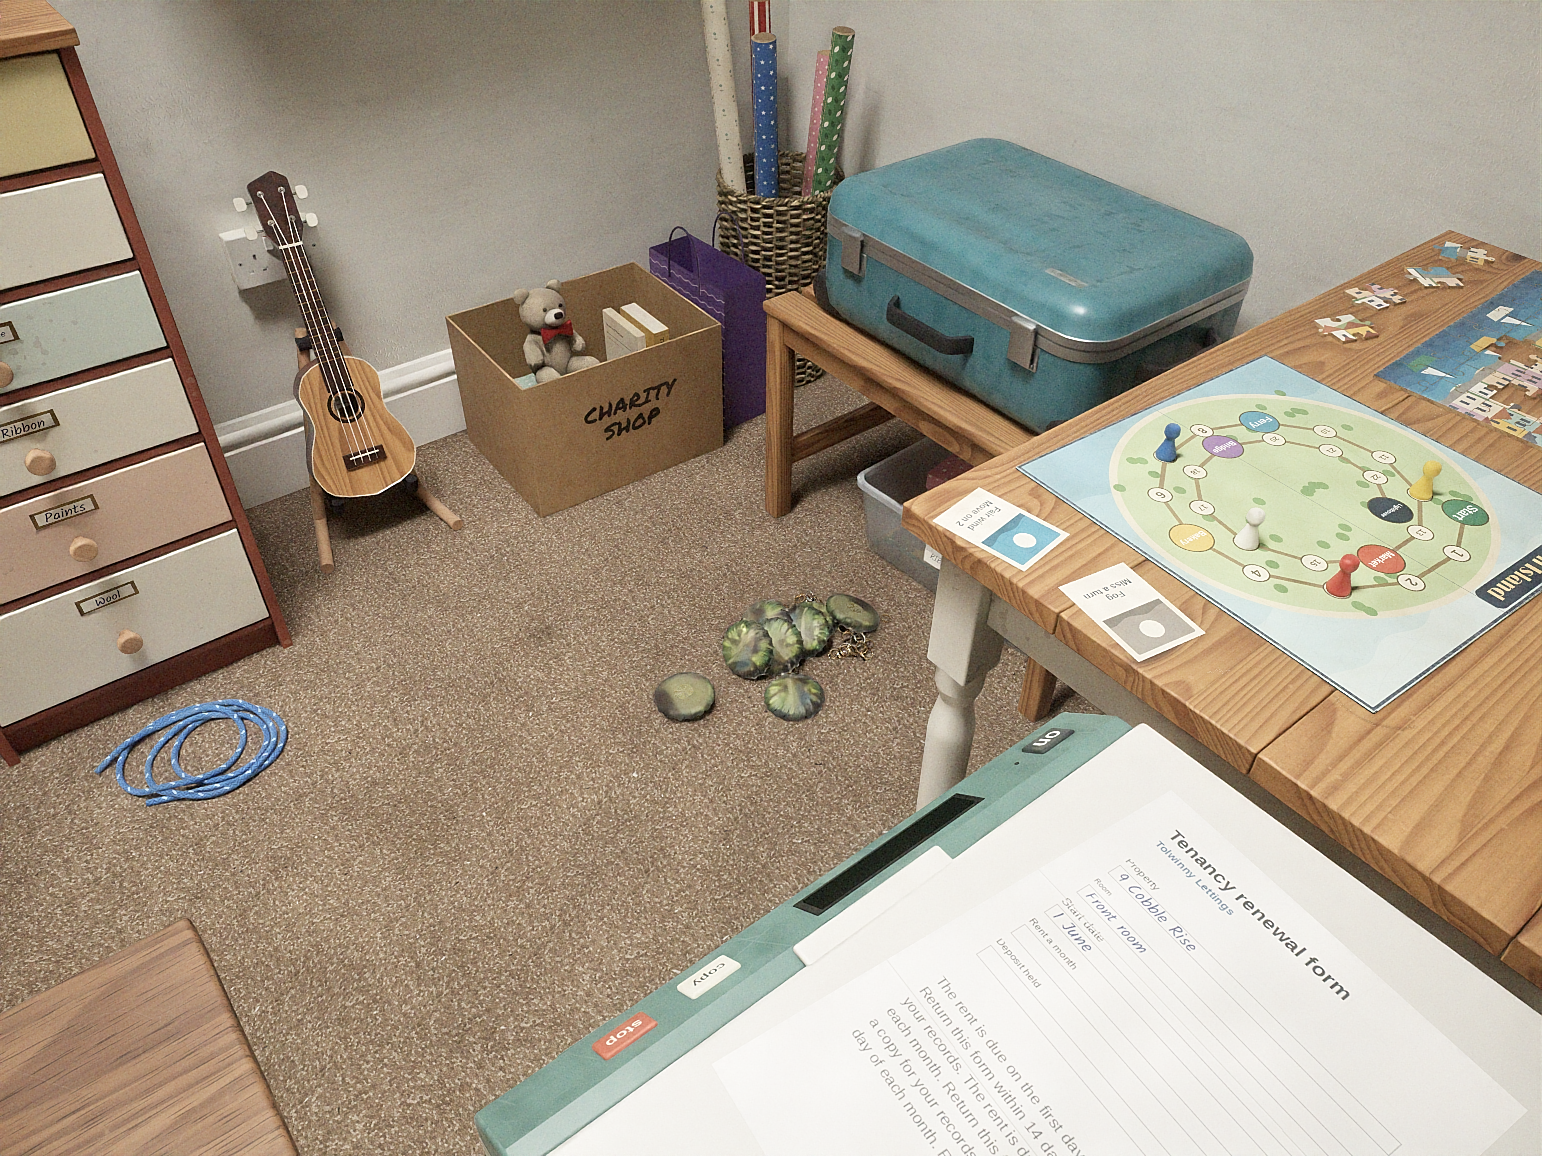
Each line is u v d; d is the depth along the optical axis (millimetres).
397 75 1854
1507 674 792
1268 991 547
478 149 2008
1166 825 620
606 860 1513
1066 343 1405
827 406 2364
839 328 1758
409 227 2003
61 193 1284
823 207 2173
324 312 1831
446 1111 1261
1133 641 810
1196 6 1600
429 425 2218
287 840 1528
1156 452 978
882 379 1656
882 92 2149
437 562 1966
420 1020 1340
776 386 1895
